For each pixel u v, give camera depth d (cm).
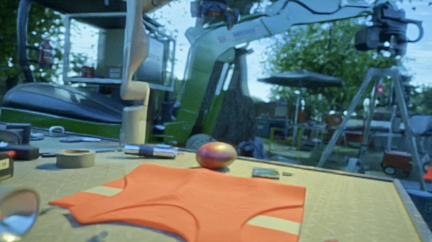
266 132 993.1
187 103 290.2
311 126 723.2
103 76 279.8
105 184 63.6
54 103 221.4
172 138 284.9
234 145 602.6
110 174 73.4
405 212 58.3
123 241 38.9
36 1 259.5
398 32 337.4
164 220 44.8
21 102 228.0
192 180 64.0
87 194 55.8
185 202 53.5
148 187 61.5
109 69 273.0
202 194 59.1
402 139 872.5
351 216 54.0
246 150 515.8
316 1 318.6
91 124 220.0
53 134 140.6
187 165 90.3
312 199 63.1
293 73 739.3
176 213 48.3
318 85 869.1
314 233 45.3
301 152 703.5
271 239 41.3
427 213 278.2
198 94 292.3
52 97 225.2
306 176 85.4
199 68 289.7
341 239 43.8
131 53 107.8
